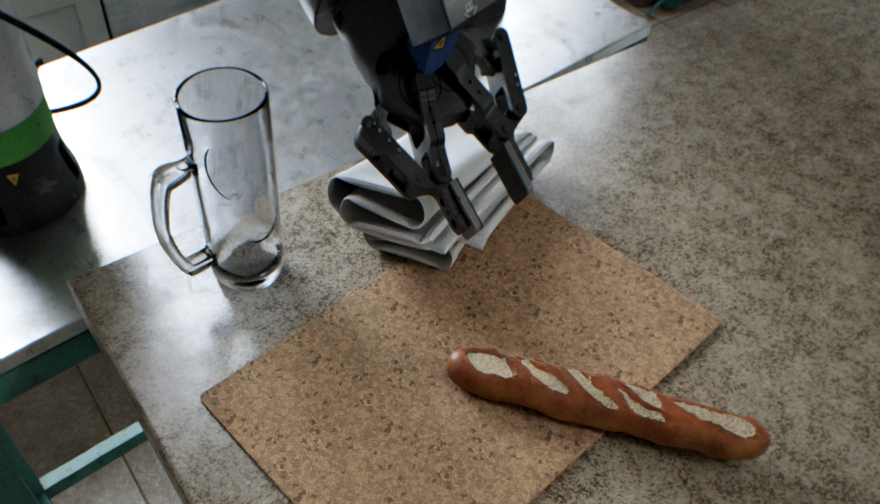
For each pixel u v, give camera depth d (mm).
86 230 749
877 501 504
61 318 679
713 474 516
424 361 570
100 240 740
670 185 699
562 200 686
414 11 408
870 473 517
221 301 611
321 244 651
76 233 746
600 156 725
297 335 585
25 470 1296
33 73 688
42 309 686
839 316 603
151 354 578
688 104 776
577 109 771
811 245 652
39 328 672
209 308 606
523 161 503
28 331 670
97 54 941
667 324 593
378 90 477
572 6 1015
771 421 542
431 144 478
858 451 528
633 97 784
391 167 482
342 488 505
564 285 618
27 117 688
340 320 594
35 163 717
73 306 688
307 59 935
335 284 622
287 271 631
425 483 507
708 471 518
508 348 578
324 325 591
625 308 603
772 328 595
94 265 720
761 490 509
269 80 908
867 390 559
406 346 578
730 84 798
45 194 738
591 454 526
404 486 506
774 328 595
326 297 614
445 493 503
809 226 666
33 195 730
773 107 774
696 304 605
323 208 679
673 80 803
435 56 461
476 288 615
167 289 619
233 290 618
